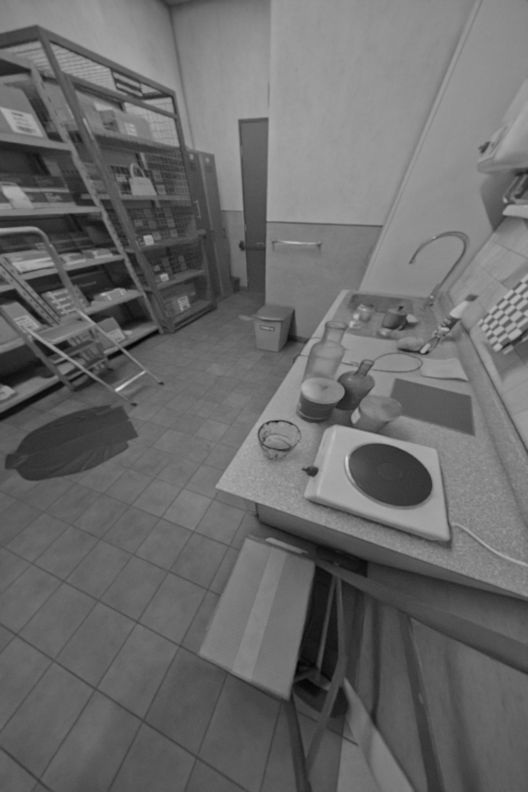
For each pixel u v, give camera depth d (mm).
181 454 1427
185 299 2839
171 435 1541
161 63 2006
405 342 839
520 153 668
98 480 1292
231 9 1822
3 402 1593
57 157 1645
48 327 1676
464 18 890
